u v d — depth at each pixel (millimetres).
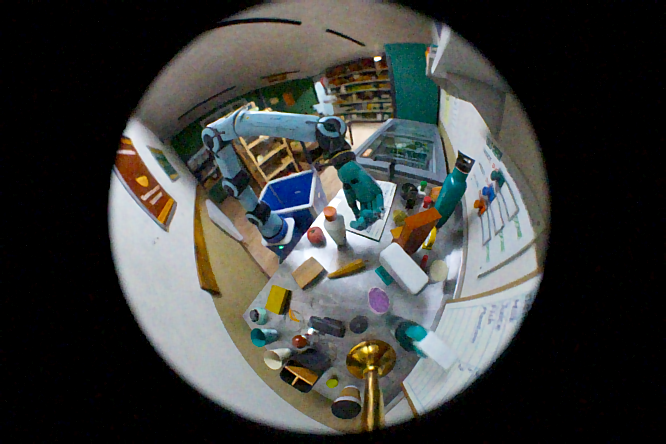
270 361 184
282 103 3616
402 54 630
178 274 239
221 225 1312
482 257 147
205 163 2479
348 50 1490
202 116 1822
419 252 346
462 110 314
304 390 106
